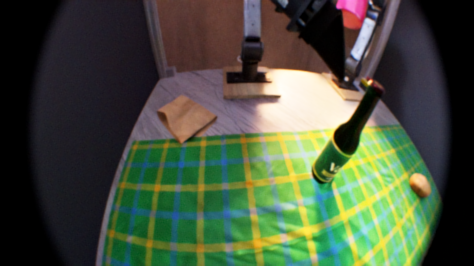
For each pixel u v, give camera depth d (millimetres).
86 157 178
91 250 133
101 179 217
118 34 255
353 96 538
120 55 282
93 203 178
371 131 411
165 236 208
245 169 311
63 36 91
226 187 282
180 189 272
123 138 318
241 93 471
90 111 194
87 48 160
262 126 398
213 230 226
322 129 401
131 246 181
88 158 184
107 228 187
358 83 696
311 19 136
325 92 553
